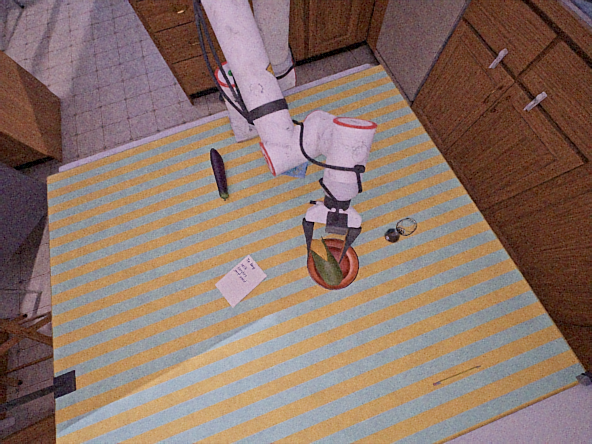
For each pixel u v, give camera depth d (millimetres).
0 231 1168
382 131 870
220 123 923
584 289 974
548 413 558
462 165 1336
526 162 1008
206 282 740
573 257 958
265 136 443
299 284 723
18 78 1654
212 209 814
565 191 908
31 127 1623
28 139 1572
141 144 918
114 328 714
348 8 1569
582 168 852
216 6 355
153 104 1900
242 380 654
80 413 652
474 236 736
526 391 610
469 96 1157
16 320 1390
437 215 763
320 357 660
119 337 706
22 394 1319
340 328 679
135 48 2108
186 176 860
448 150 1395
